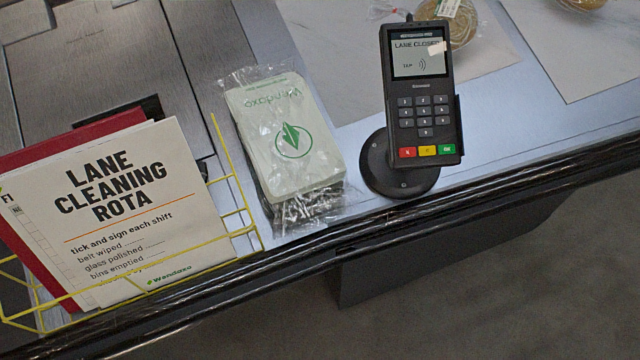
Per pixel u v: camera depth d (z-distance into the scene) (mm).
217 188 872
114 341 849
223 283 796
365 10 999
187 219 745
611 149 861
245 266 802
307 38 979
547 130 912
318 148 810
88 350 838
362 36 979
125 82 942
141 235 736
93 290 771
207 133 907
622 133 904
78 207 672
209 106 923
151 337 877
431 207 831
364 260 1154
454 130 679
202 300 801
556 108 926
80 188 656
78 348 777
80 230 696
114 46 969
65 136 615
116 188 674
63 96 934
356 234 820
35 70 954
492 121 918
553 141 902
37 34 984
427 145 678
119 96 933
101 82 943
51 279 744
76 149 625
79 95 935
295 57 966
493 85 942
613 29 978
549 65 952
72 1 1055
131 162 657
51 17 1020
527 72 951
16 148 901
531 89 939
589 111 923
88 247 718
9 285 821
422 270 1513
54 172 629
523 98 933
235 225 850
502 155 894
